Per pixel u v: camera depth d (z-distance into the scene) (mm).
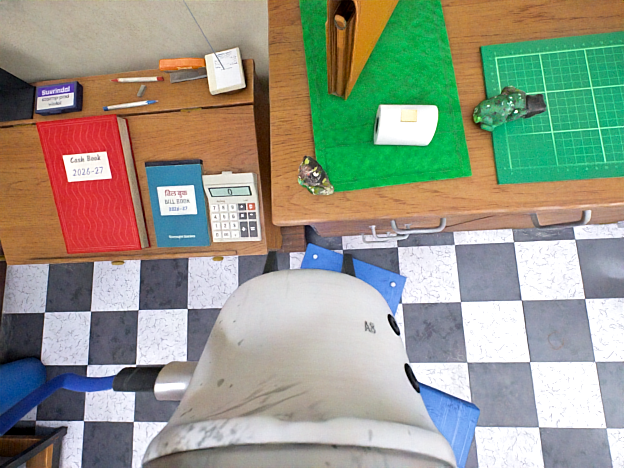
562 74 252
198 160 518
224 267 1021
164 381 68
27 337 1061
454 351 911
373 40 238
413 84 264
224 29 509
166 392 68
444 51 265
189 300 1018
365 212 257
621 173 237
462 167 249
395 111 220
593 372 865
